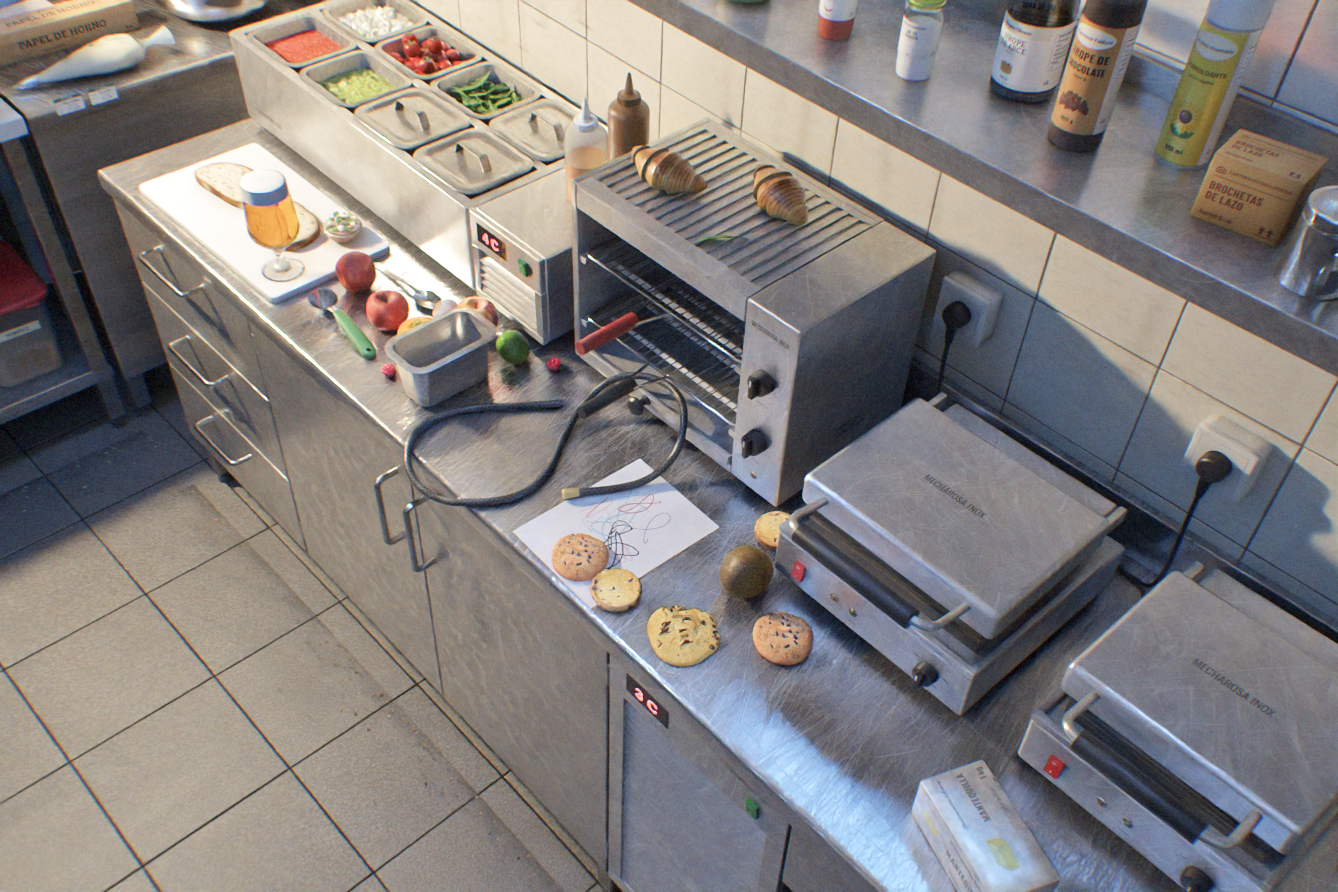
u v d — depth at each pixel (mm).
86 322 3086
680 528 1961
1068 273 1811
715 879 1984
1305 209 1271
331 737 2698
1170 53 1555
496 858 2520
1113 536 1955
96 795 2597
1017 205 1459
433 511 2138
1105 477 1933
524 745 2353
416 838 2544
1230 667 1569
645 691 1836
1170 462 1837
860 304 1798
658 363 2063
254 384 2538
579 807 2284
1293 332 1287
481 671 2341
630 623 1831
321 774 2637
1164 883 1589
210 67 2912
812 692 1759
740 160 2021
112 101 2806
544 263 2110
